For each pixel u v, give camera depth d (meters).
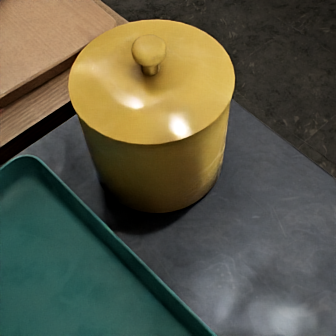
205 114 0.350
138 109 0.349
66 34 0.547
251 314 0.388
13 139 0.494
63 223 0.435
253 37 1.843
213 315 0.389
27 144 0.514
